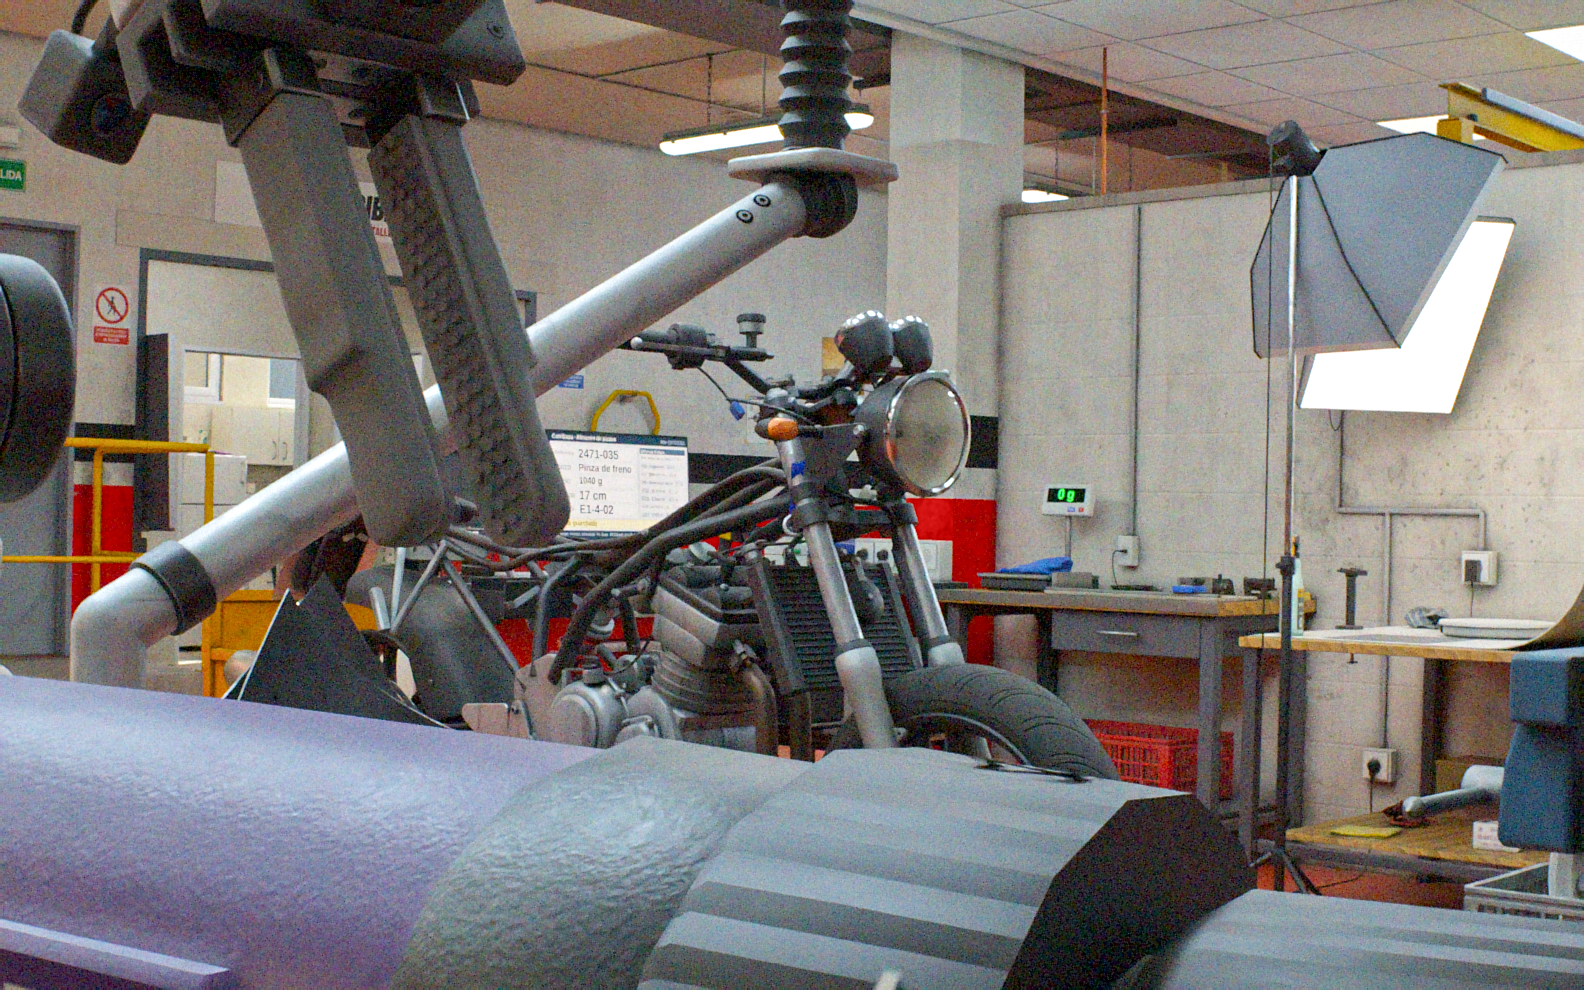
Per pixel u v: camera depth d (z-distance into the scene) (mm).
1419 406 6323
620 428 12527
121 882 153
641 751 149
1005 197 7647
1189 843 136
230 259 10574
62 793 163
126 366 10157
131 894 151
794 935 122
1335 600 6677
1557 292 6182
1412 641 5412
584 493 6723
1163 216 7157
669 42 9809
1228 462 6962
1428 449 6465
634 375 12604
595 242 12368
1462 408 6389
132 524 10189
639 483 6899
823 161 936
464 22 449
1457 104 6626
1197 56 7602
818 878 125
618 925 129
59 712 177
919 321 3249
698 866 132
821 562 3159
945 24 7204
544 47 9958
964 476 7487
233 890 147
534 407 436
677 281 896
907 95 7628
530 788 144
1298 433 6783
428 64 458
